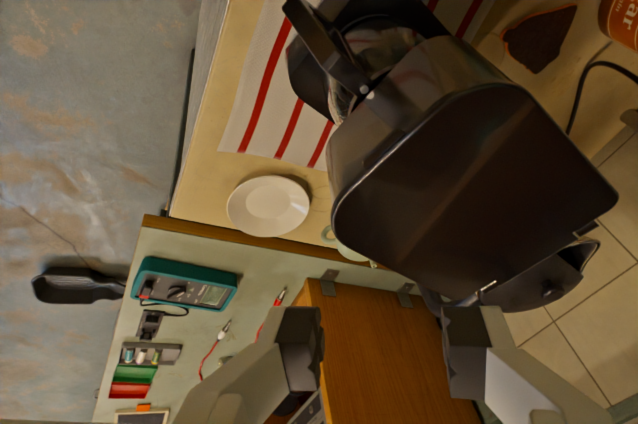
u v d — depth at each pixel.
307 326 0.111
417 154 0.249
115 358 0.913
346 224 0.283
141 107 1.412
